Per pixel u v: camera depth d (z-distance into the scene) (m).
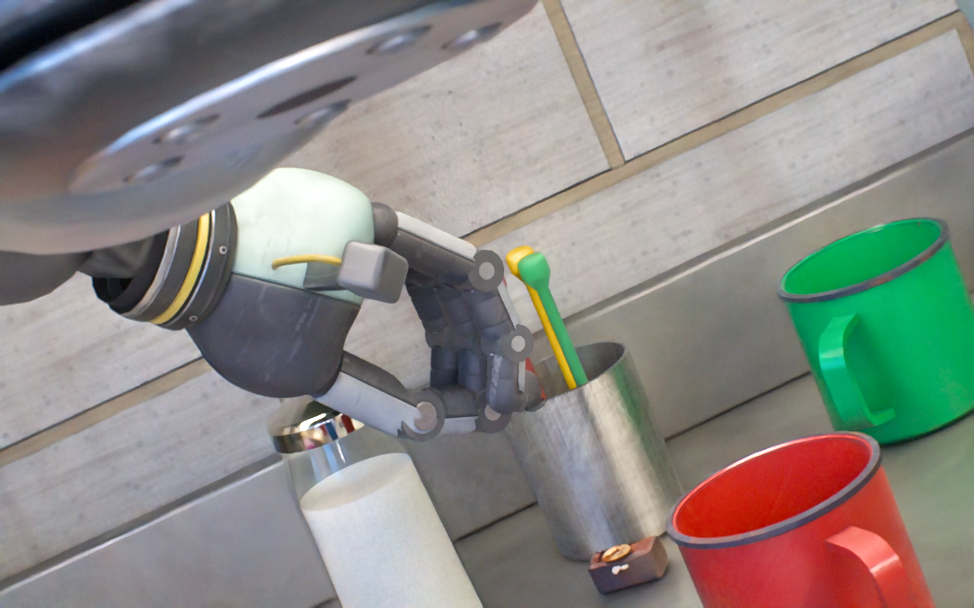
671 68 1.302
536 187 1.297
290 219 0.989
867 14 1.321
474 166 1.288
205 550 1.270
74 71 0.273
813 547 0.927
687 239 1.320
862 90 1.327
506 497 1.301
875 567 0.902
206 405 1.278
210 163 0.374
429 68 0.342
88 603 1.261
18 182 0.303
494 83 1.283
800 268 1.223
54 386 1.259
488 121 1.286
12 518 1.266
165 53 0.273
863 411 1.142
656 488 1.191
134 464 1.275
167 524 1.264
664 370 1.308
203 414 1.279
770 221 1.328
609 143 1.302
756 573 0.932
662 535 1.194
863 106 1.329
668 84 1.303
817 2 1.314
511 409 1.044
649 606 1.120
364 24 0.285
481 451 1.294
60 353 1.257
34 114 0.279
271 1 0.271
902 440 1.178
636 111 1.302
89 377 1.262
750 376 1.319
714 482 0.999
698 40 1.303
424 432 1.044
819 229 1.314
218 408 1.280
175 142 0.297
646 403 1.196
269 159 0.376
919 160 1.321
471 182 1.289
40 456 1.264
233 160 0.374
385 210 1.006
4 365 1.252
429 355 1.300
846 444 0.984
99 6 0.275
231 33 0.273
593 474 1.178
